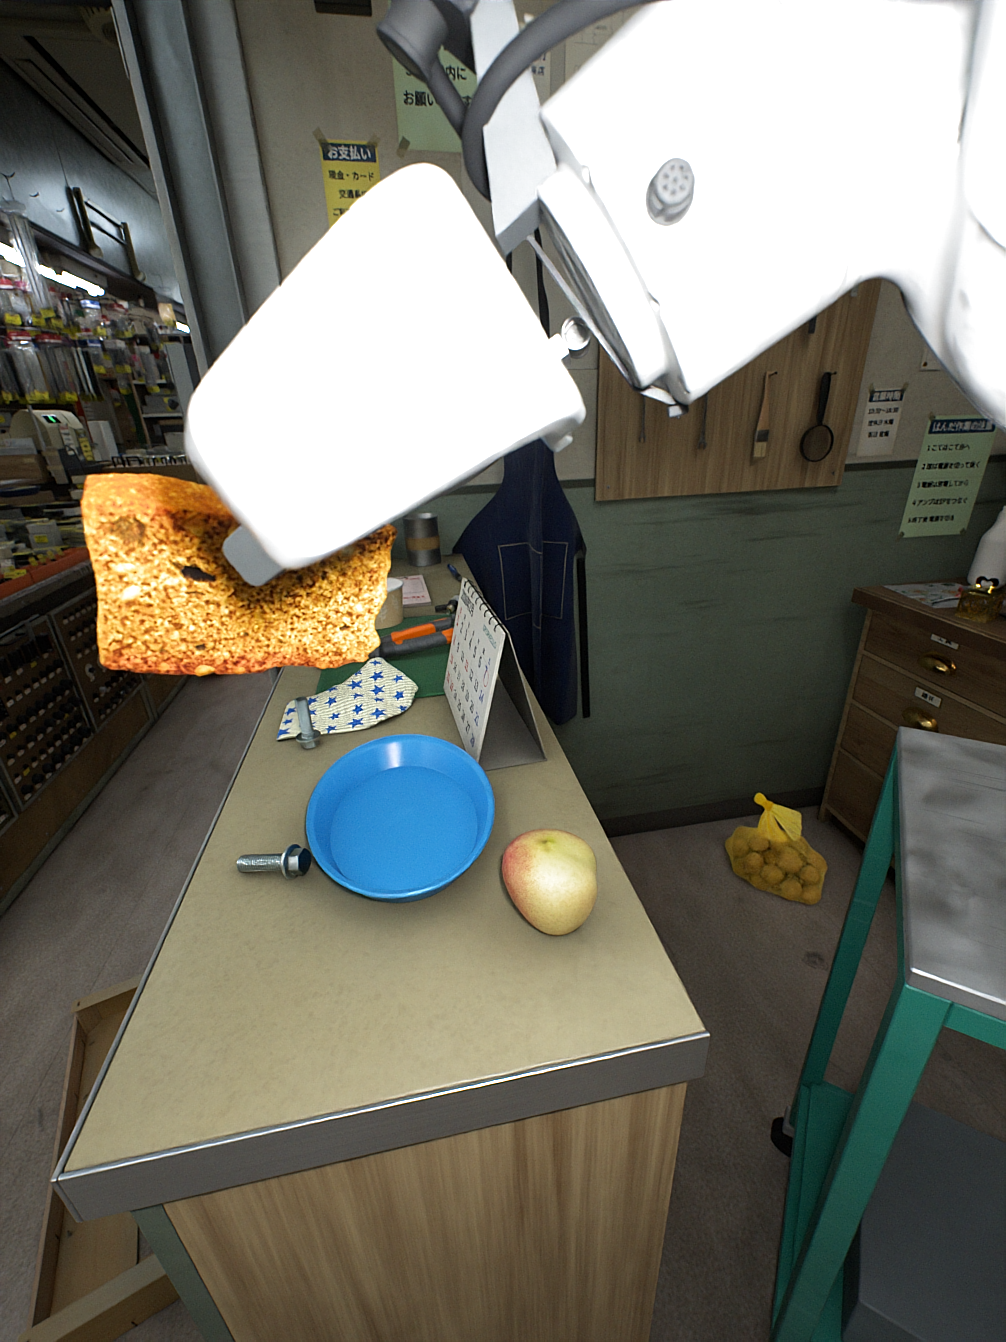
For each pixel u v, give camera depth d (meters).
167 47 0.903
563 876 0.320
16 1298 0.887
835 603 1.590
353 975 0.329
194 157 0.959
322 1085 0.276
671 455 1.324
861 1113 0.457
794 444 1.368
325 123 0.996
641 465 1.321
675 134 0.128
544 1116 0.305
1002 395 0.131
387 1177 0.301
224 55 0.920
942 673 1.319
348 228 0.099
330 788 0.468
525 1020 0.301
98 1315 0.810
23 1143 1.078
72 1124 1.089
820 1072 0.904
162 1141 0.257
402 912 0.370
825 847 1.715
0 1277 0.910
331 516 0.115
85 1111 0.269
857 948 0.790
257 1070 0.283
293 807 0.475
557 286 1.158
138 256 3.260
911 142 0.125
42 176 2.389
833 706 1.739
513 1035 0.294
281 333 0.104
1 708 1.630
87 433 5.496
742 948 1.406
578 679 1.537
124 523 0.188
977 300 0.122
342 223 0.100
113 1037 1.250
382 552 0.228
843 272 0.151
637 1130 0.327
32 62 2.311
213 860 0.420
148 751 2.359
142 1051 0.294
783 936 1.433
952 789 0.567
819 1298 0.570
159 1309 0.864
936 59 0.121
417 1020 0.303
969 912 0.431
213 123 0.949
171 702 2.771
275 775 0.519
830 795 1.762
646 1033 0.293
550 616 1.373
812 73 0.121
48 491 2.778
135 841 1.848
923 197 0.132
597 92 0.135
